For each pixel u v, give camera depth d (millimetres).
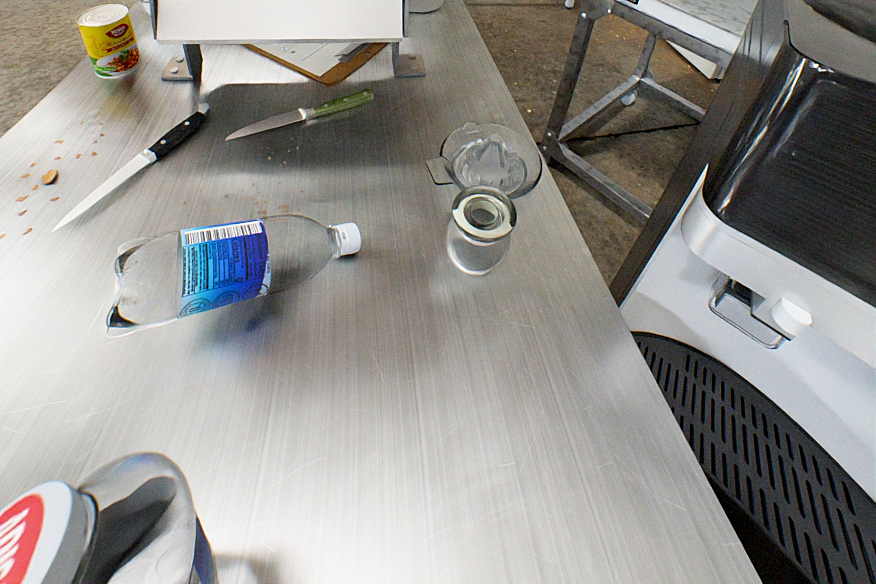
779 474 421
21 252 397
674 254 434
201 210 458
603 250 1236
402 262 433
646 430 320
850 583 383
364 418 310
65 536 137
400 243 453
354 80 714
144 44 737
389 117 641
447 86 723
